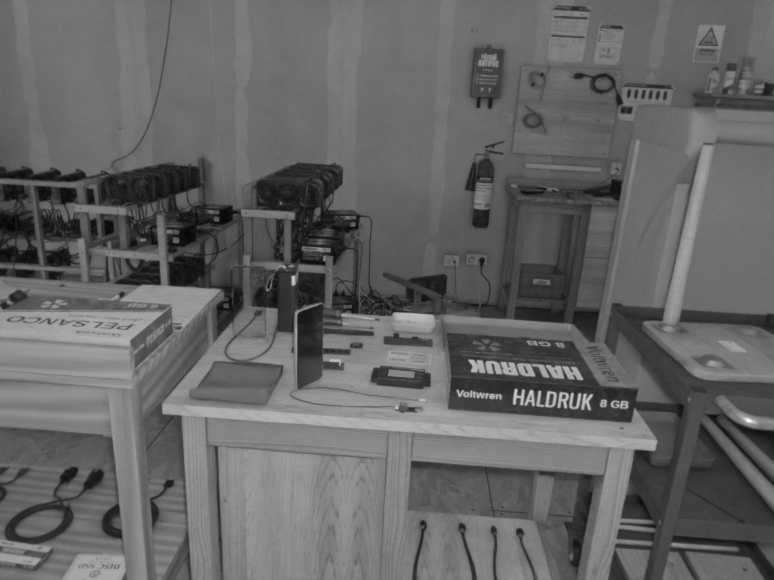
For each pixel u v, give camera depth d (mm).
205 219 3266
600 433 1086
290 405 1122
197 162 3807
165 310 1260
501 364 1176
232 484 1237
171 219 3608
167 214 3497
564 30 3461
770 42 3427
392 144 3711
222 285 4055
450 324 1570
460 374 1122
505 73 3551
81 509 1587
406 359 1346
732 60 3466
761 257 2025
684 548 1571
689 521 1171
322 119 3686
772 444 1513
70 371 1098
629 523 1655
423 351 1398
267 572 1303
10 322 1149
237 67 3617
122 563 1388
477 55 3486
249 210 2643
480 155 3704
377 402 1151
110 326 1158
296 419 1099
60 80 3694
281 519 1258
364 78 3600
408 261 3937
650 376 2190
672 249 2034
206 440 1140
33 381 1109
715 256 2043
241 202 3872
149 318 1208
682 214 1994
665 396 2207
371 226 3689
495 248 3880
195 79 3651
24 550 1417
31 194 2993
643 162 2296
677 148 1896
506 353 1229
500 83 3527
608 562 1176
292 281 1424
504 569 1488
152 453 2190
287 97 3656
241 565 1301
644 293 2198
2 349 1091
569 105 3573
